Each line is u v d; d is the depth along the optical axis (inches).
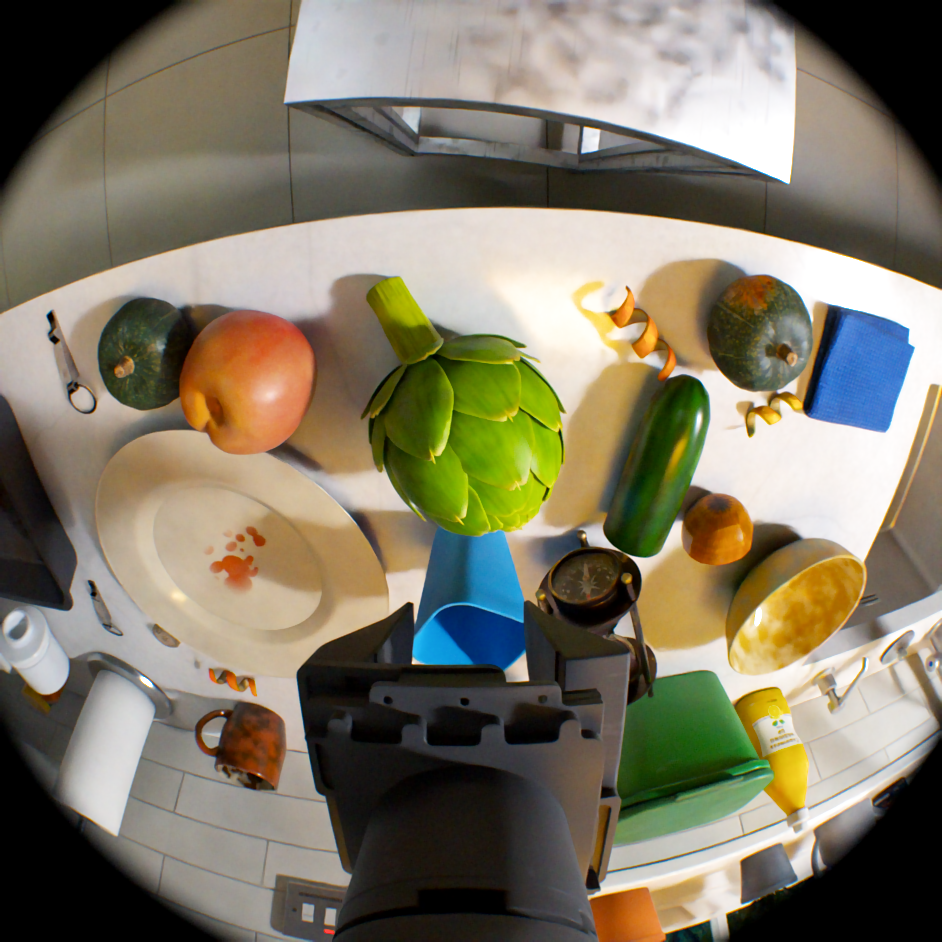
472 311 10.97
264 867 15.55
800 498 13.93
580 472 13.20
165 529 13.81
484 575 11.19
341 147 37.69
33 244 37.44
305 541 13.86
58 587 14.18
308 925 12.86
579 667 5.36
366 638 6.22
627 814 13.14
